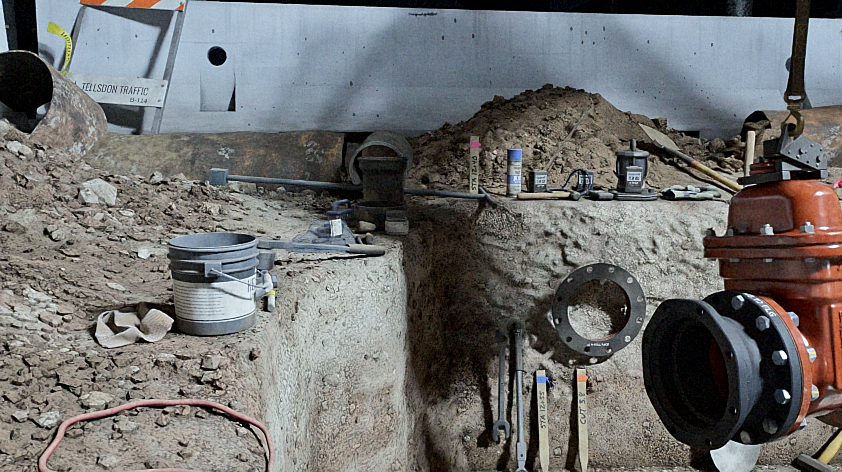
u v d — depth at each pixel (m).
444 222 3.309
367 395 2.384
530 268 3.367
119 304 1.862
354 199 3.926
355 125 4.592
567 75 4.982
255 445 1.361
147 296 1.935
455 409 3.284
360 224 2.839
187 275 1.587
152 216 2.683
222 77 4.561
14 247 2.105
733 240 2.125
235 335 1.621
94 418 1.283
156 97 4.161
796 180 2.045
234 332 1.629
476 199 3.488
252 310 1.669
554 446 3.374
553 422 3.368
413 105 4.727
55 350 1.455
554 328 3.381
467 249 3.337
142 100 4.163
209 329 1.606
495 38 4.871
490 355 3.341
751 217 2.135
